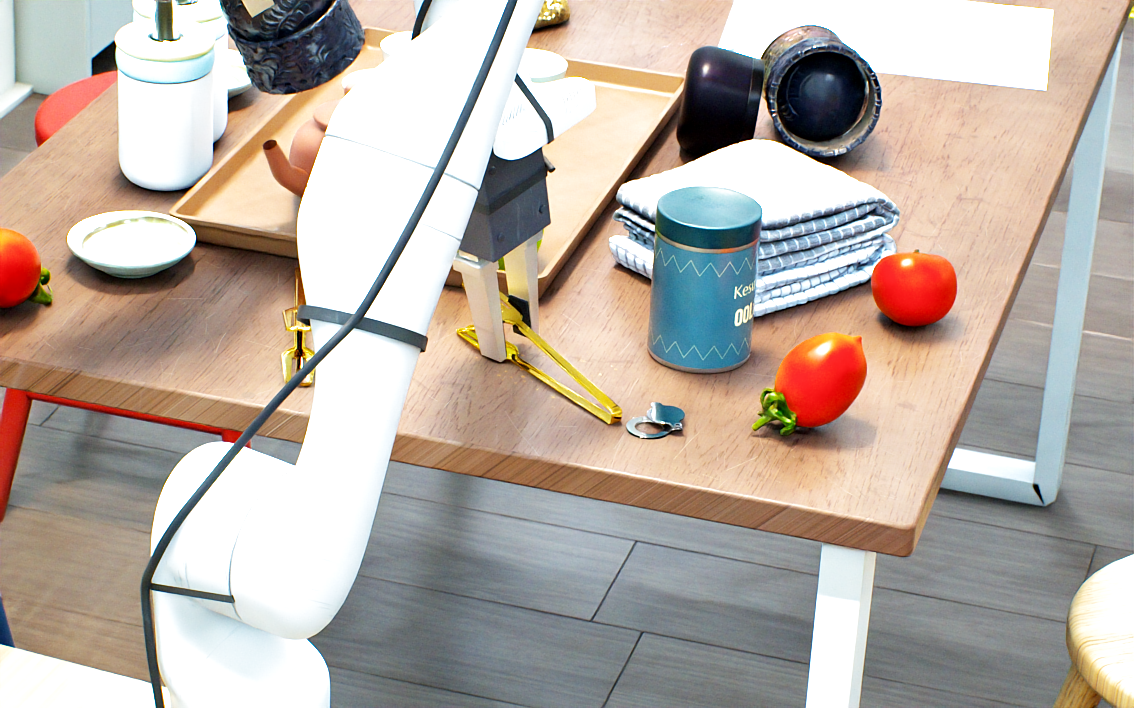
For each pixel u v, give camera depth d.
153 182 2.529
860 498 2.153
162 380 2.252
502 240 2.224
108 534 3.527
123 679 2.182
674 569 3.524
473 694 3.277
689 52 2.876
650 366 2.312
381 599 3.435
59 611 3.377
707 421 2.241
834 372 2.202
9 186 2.536
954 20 2.986
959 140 2.725
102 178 2.559
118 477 3.642
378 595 3.442
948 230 2.556
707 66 2.617
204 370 2.270
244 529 1.746
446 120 1.756
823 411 2.209
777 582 3.511
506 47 1.768
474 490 3.660
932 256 2.374
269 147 2.453
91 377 2.257
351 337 1.749
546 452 2.188
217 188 2.534
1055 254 4.329
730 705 3.284
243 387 2.249
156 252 2.420
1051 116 2.786
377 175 1.750
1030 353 4.053
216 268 2.421
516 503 3.638
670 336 2.299
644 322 2.376
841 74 2.658
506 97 1.788
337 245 1.753
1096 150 3.490
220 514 1.754
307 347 2.310
